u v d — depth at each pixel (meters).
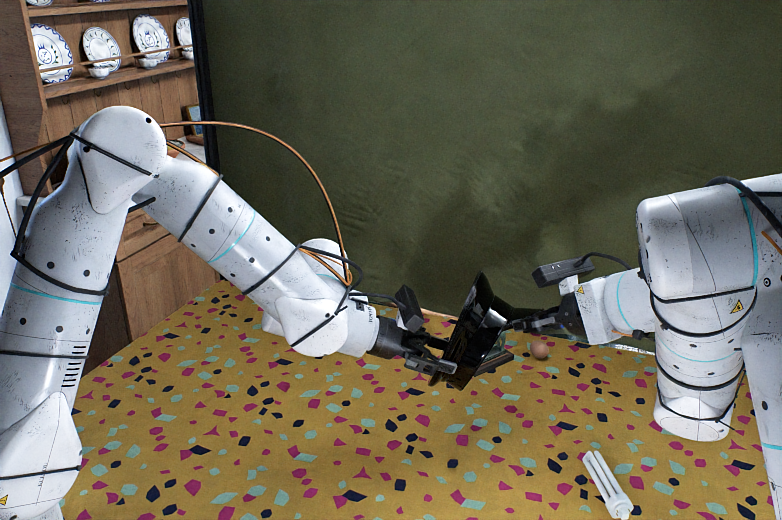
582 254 1.663
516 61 1.535
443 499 1.215
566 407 1.472
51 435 0.733
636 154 1.512
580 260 1.063
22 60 2.259
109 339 2.647
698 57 1.388
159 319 2.754
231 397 1.507
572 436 1.380
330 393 1.523
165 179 0.853
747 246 0.554
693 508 1.190
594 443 1.359
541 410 1.462
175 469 1.287
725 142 1.423
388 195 1.801
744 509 1.186
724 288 0.589
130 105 2.997
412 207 1.790
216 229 0.874
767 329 0.537
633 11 1.397
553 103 1.527
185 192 0.848
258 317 1.858
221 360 1.651
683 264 0.572
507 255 1.742
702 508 1.190
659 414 0.881
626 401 1.492
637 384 1.553
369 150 1.757
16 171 2.478
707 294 0.631
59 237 0.726
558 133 1.548
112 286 2.518
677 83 1.425
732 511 1.182
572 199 1.612
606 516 1.174
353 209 1.844
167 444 1.355
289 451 1.337
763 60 1.339
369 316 1.148
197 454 1.328
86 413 1.450
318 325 0.958
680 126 1.456
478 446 1.351
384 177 1.782
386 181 1.785
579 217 1.628
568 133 1.544
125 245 2.491
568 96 1.509
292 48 1.719
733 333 0.691
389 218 1.829
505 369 1.614
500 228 1.718
